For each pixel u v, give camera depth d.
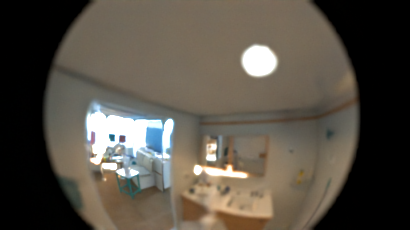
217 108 1.041
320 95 0.338
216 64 0.351
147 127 2.715
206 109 1.110
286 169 0.741
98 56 0.187
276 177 0.787
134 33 0.169
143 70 0.375
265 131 1.027
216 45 0.252
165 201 1.447
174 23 0.168
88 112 0.323
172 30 0.192
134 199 1.159
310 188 0.363
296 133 0.776
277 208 0.574
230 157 1.082
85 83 0.280
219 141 1.204
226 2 0.102
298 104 0.635
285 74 0.312
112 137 2.438
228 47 0.254
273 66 0.291
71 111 0.188
